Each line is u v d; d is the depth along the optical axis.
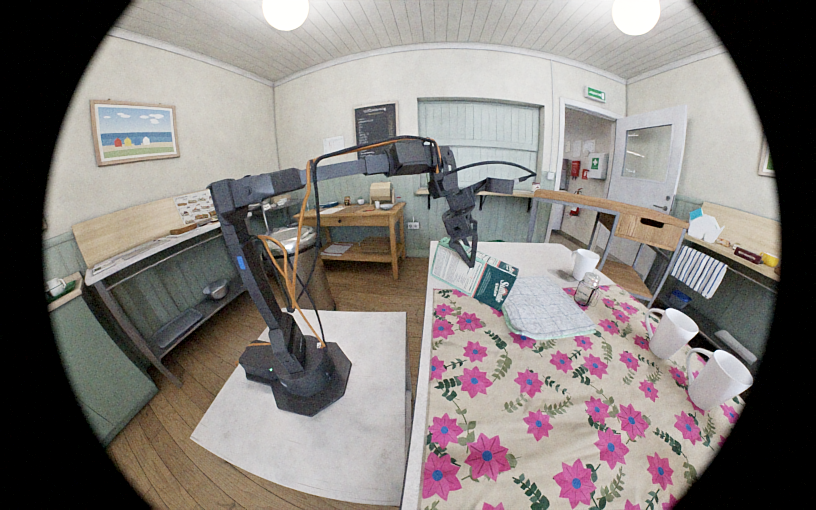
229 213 0.177
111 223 0.382
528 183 1.980
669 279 0.918
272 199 1.868
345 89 1.684
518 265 0.645
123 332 0.407
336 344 0.437
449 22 1.030
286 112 1.832
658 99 0.752
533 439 0.158
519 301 0.429
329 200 2.250
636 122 1.029
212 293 1.080
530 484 0.105
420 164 0.256
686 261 0.582
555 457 0.125
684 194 0.738
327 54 1.380
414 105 1.701
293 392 0.286
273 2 0.431
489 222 2.099
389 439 0.236
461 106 1.743
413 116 1.751
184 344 0.826
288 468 0.160
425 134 1.921
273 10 0.469
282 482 0.135
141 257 0.449
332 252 2.065
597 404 0.168
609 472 0.076
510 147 1.837
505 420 0.195
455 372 0.289
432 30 1.154
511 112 1.679
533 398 0.217
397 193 2.112
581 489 0.075
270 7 0.449
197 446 0.316
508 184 0.267
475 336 0.364
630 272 0.893
